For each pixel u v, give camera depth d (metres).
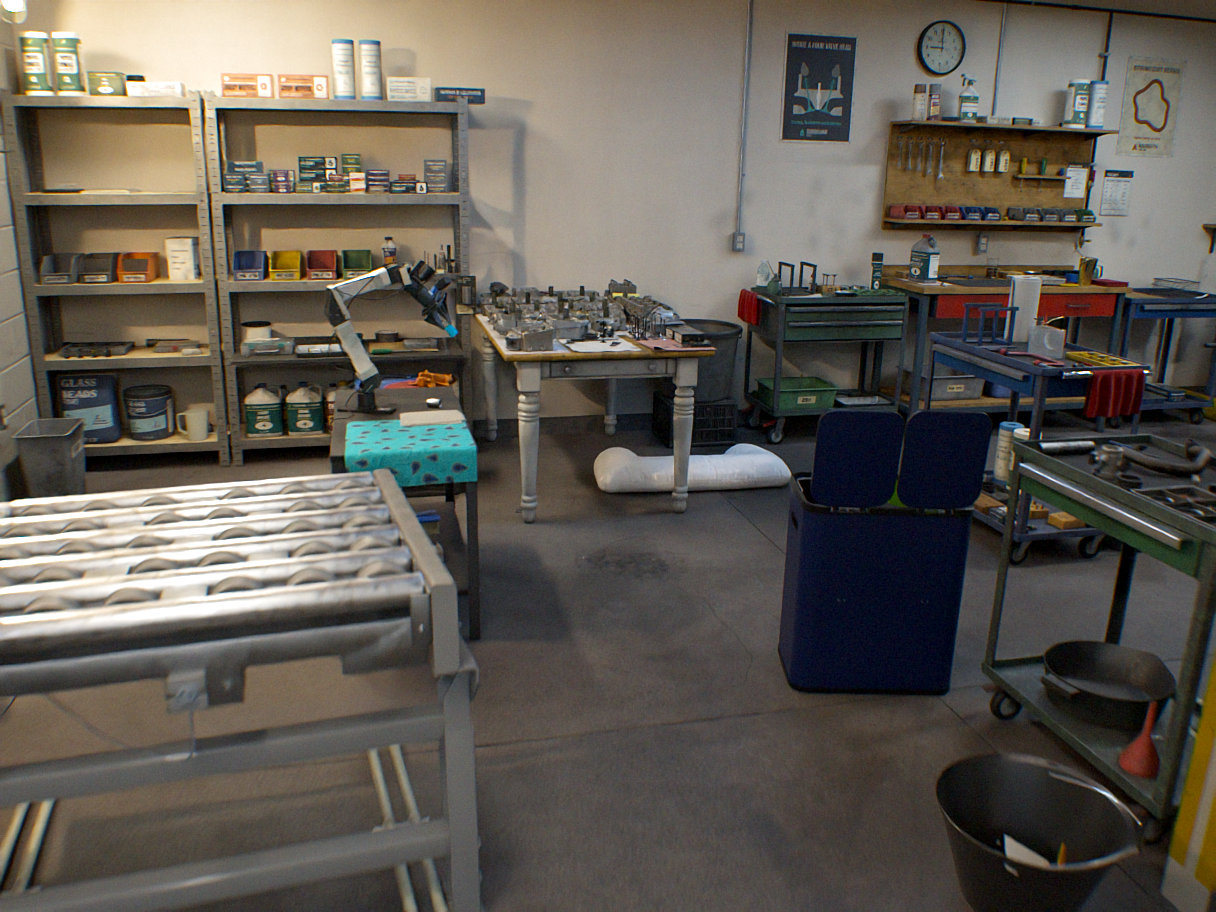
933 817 2.412
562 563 3.916
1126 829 2.009
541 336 4.124
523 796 2.471
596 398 5.775
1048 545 4.193
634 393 5.821
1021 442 2.679
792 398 5.578
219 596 1.699
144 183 4.895
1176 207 6.347
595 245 5.524
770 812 2.426
